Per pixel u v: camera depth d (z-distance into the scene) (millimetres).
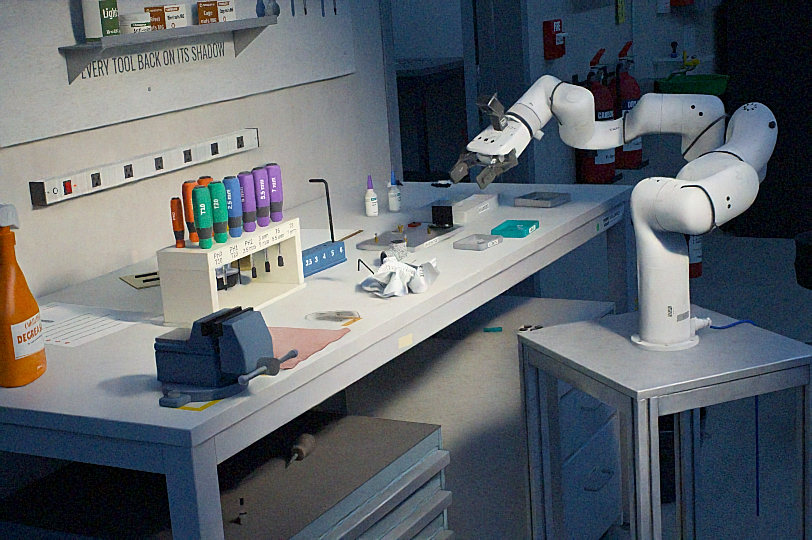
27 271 2561
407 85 7381
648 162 5370
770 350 2458
